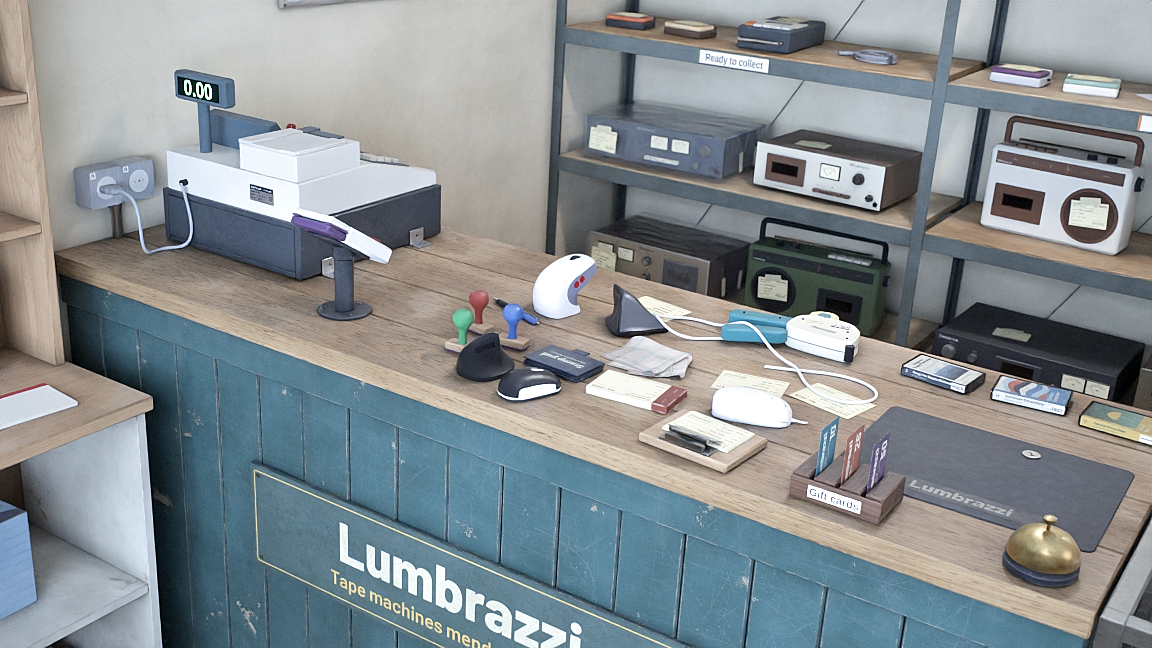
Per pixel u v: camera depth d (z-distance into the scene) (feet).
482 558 6.382
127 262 7.596
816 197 10.917
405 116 10.110
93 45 7.612
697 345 6.813
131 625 7.650
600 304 7.329
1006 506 5.290
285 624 7.501
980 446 5.812
